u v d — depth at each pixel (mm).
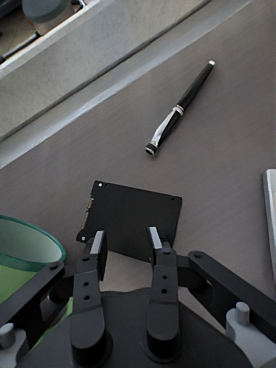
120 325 80
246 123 216
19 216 247
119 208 213
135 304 90
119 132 249
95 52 272
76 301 86
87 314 76
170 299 84
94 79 289
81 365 66
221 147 214
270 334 77
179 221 201
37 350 73
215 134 220
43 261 213
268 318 79
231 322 86
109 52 276
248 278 174
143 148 235
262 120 213
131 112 254
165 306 77
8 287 144
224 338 73
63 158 257
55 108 288
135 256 194
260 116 214
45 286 105
